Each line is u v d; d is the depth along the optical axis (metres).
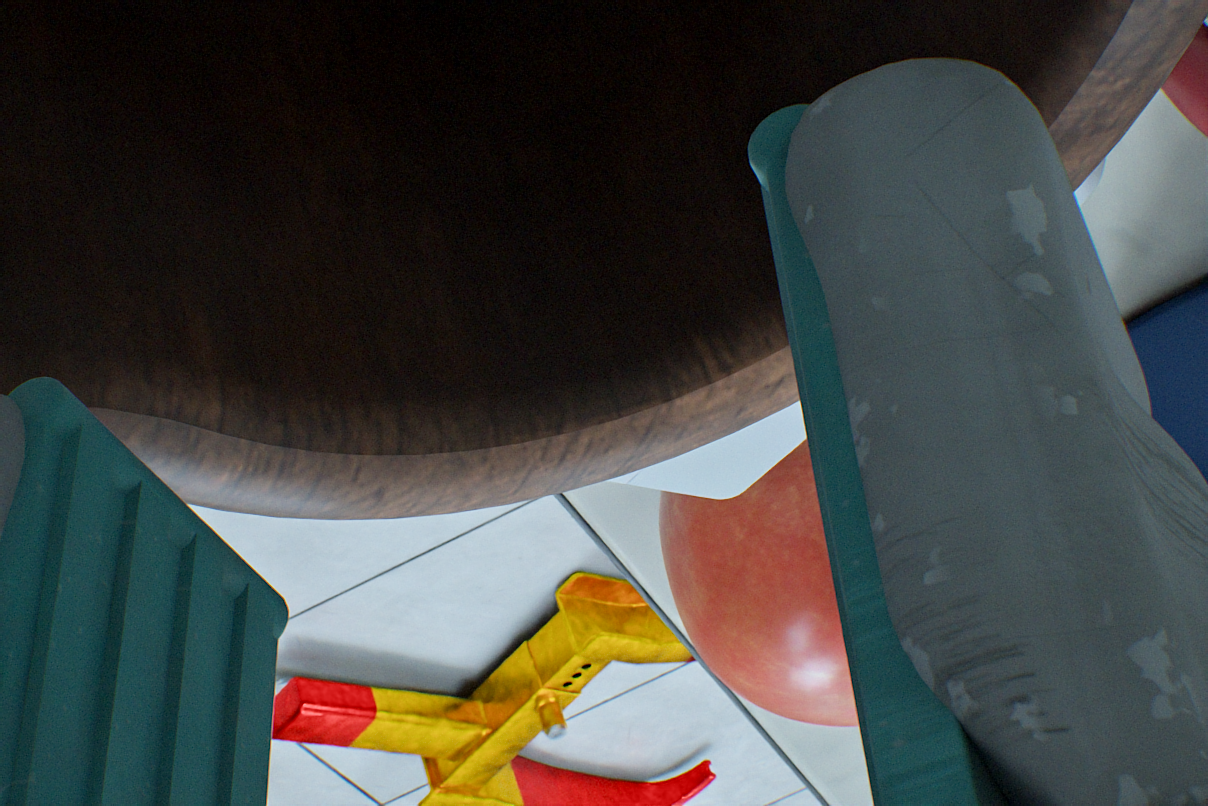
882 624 0.081
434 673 2.244
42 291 0.156
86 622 0.107
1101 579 0.079
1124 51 0.161
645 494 0.495
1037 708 0.076
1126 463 0.084
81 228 0.162
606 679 2.346
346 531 2.009
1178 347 0.476
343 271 0.179
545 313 0.180
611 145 0.193
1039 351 0.086
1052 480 0.082
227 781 0.116
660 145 0.191
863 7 0.185
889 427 0.085
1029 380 0.085
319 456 0.165
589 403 0.174
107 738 0.106
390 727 2.170
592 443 0.175
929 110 0.094
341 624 2.127
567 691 2.199
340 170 0.189
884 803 0.077
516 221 0.188
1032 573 0.079
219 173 0.181
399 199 0.189
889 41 0.181
